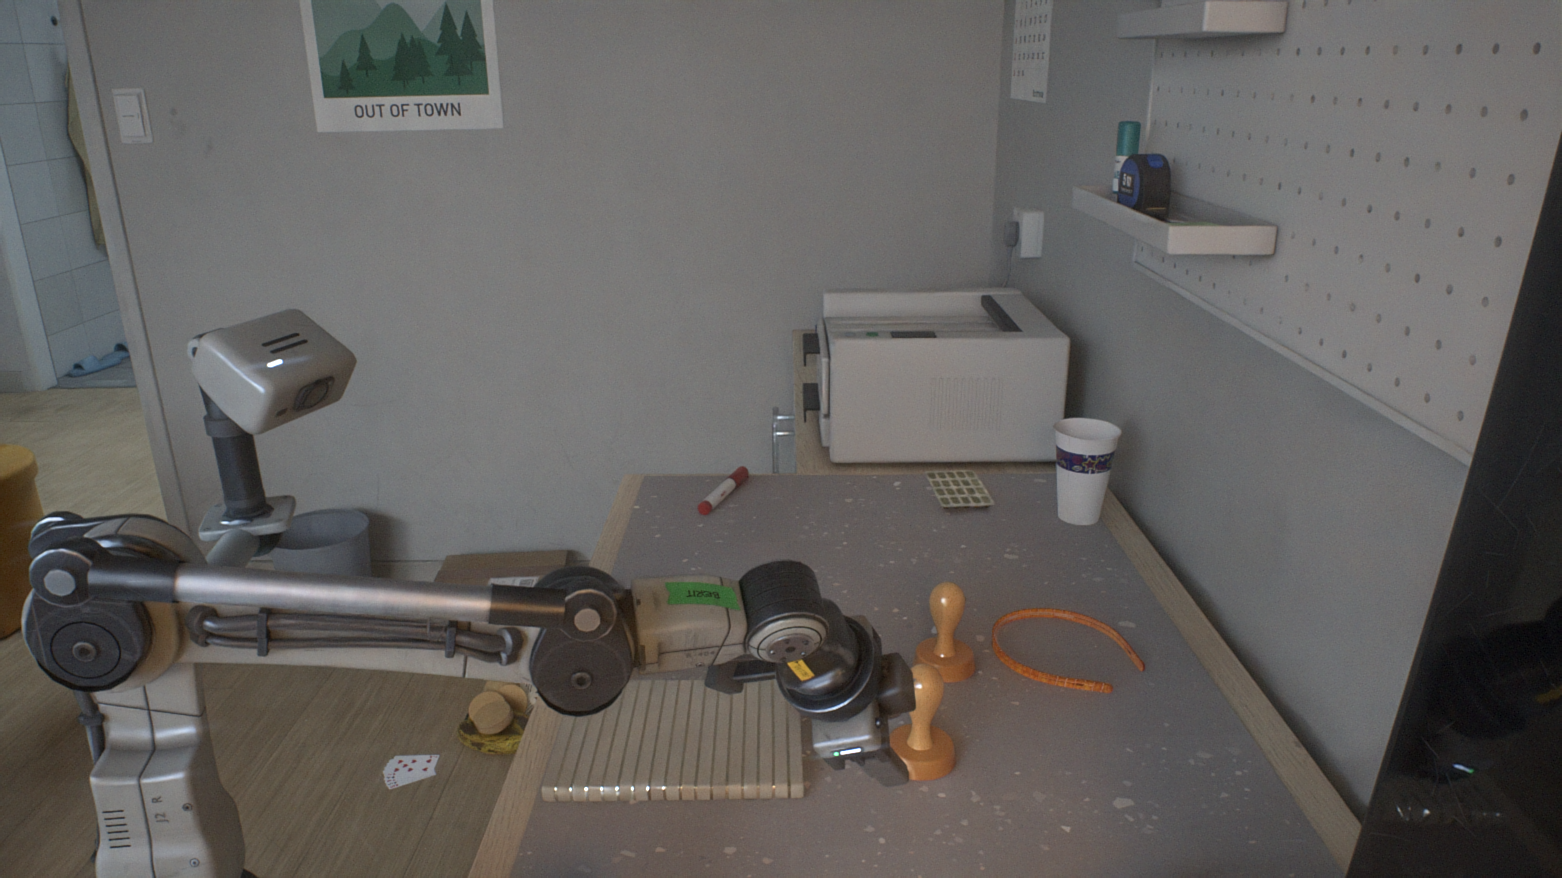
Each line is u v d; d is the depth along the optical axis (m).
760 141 2.264
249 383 0.670
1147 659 0.984
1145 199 1.082
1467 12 0.642
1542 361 0.289
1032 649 1.004
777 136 2.260
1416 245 0.704
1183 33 0.935
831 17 2.175
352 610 0.408
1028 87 1.947
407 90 2.227
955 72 2.211
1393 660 0.778
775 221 2.324
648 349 2.428
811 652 0.508
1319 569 0.891
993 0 2.161
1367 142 0.763
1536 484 0.289
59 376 4.573
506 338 2.421
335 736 2.074
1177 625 1.049
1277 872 0.718
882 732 0.568
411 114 2.245
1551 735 0.278
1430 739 0.331
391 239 2.342
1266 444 0.992
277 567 2.326
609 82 2.223
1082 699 0.923
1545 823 0.278
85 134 2.251
